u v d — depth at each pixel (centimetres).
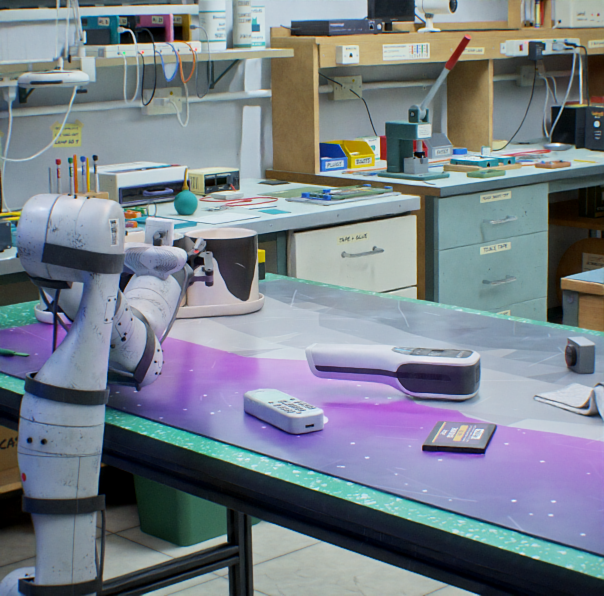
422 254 397.4
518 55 476.1
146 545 354.5
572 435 172.1
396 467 161.8
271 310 245.6
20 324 239.2
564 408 183.0
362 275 375.6
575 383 191.7
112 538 359.3
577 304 248.0
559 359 208.8
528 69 511.1
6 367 209.3
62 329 233.6
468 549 141.0
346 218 368.1
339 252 369.0
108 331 160.8
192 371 205.7
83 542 161.1
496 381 197.5
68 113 363.3
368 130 464.6
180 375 203.6
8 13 368.9
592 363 200.1
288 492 159.0
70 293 169.1
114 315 173.7
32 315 246.1
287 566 340.0
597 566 132.5
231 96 421.7
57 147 386.0
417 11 473.4
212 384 198.5
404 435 173.7
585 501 149.2
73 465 158.9
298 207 368.9
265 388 196.0
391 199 381.0
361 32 427.3
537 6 493.6
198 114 417.1
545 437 171.6
